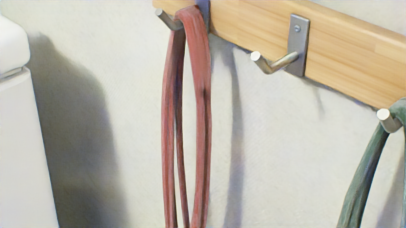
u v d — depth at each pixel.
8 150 0.728
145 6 0.654
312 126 0.548
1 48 0.665
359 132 0.511
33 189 0.783
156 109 0.721
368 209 0.540
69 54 0.820
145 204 0.839
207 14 0.559
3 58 0.672
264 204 0.646
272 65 0.481
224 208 0.703
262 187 0.636
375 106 0.468
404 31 0.442
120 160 0.839
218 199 0.705
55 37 0.829
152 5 0.618
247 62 0.575
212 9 0.556
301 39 0.490
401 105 0.422
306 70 0.504
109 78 0.770
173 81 0.604
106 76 0.773
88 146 0.893
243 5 0.525
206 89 0.573
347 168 0.538
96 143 0.870
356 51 0.460
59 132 0.946
